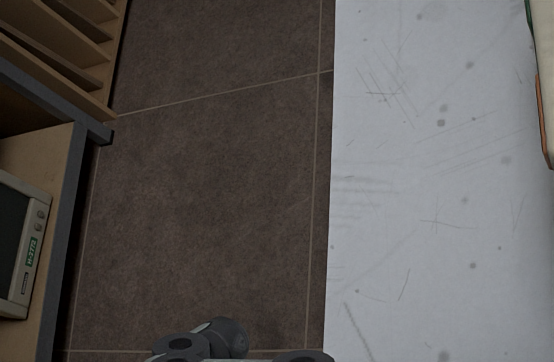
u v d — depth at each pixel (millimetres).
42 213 1583
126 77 1871
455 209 336
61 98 1655
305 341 1360
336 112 388
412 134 361
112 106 1856
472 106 350
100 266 1675
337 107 389
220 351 231
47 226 1607
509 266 313
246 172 1571
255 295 1448
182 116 1722
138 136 1769
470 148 343
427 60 372
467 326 312
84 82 1776
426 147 355
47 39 1749
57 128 1715
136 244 1646
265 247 1478
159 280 1577
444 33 373
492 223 324
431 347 317
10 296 1494
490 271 317
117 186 1742
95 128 1753
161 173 1688
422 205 345
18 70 1538
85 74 1756
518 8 357
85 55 1813
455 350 311
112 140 1804
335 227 363
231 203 1560
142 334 1546
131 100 1829
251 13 1740
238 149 1604
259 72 1657
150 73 1832
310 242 1433
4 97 1750
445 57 368
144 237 1642
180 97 1749
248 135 1605
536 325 297
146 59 1860
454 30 371
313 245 1427
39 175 1685
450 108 356
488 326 308
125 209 1702
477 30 364
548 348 291
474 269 321
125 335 1567
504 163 332
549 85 215
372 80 384
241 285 1472
